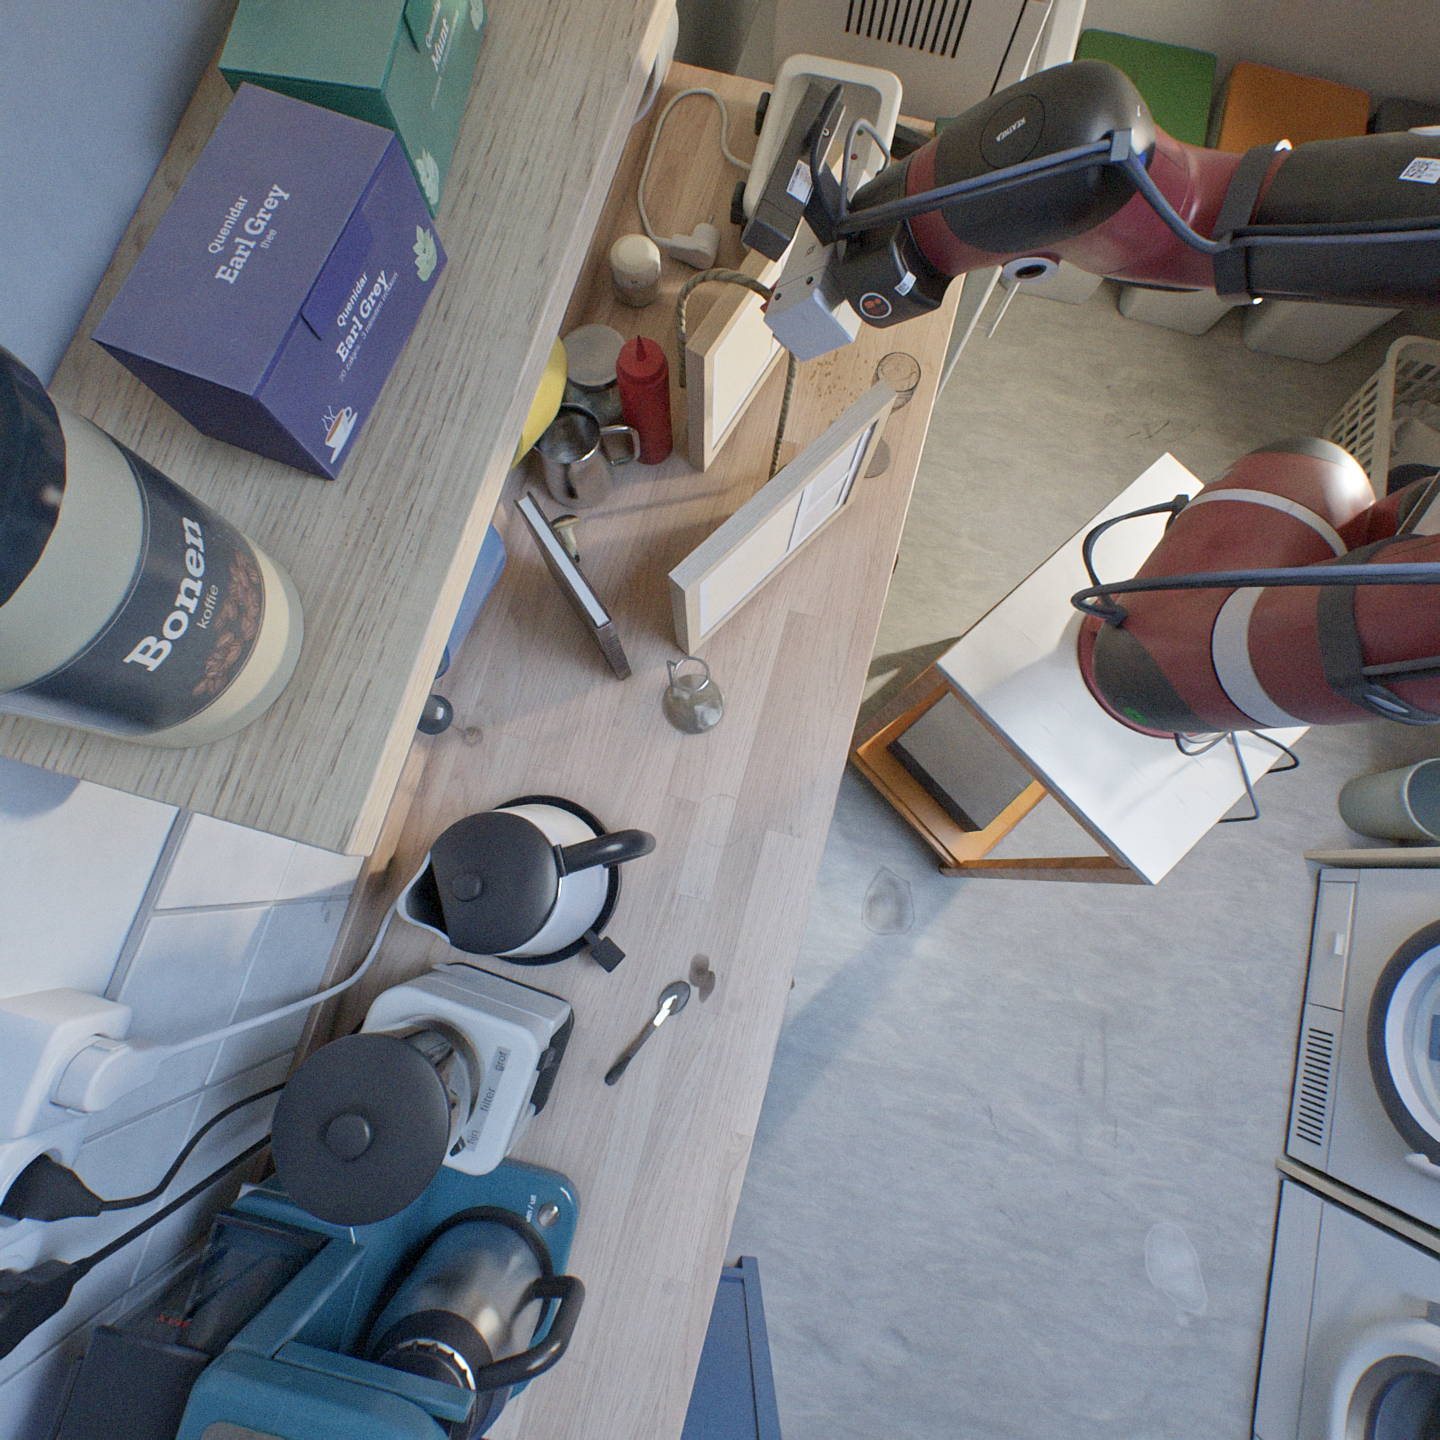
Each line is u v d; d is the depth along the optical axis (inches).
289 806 13.10
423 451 14.38
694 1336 31.34
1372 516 25.15
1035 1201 64.60
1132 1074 66.58
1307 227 18.22
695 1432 43.41
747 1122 32.90
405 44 13.24
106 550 9.14
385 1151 21.09
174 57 15.44
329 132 12.54
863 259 21.21
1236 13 64.12
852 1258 63.66
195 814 21.47
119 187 15.05
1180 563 25.37
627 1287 31.66
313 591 13.84
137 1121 22.64
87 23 13.68
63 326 14.71
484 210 15.40
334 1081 21.44
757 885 34.81
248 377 11.68
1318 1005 66.53
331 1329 23.08
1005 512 76.56
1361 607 17.55
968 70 40.75
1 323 13.62
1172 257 21.29
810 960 68.18
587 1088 33.11
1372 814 67.30
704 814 35.41
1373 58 64.51
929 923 68.88
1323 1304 57.83
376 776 13.23
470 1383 23.64
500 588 37.42
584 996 33.83
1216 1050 67.01
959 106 42.63
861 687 36.62
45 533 8.22
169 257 12.07
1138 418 78.67
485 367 14.73
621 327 40.23
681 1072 33.27
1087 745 38.39
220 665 11.65
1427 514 23.10
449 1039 26.18
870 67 39.42
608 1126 32.83
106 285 15.01
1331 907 67.00
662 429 35.98
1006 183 17.40
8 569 7.97
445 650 17.91
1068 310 81.02
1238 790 38.01
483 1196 31.06
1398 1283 52.88
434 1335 24.05
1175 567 25.40
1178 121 64.20
